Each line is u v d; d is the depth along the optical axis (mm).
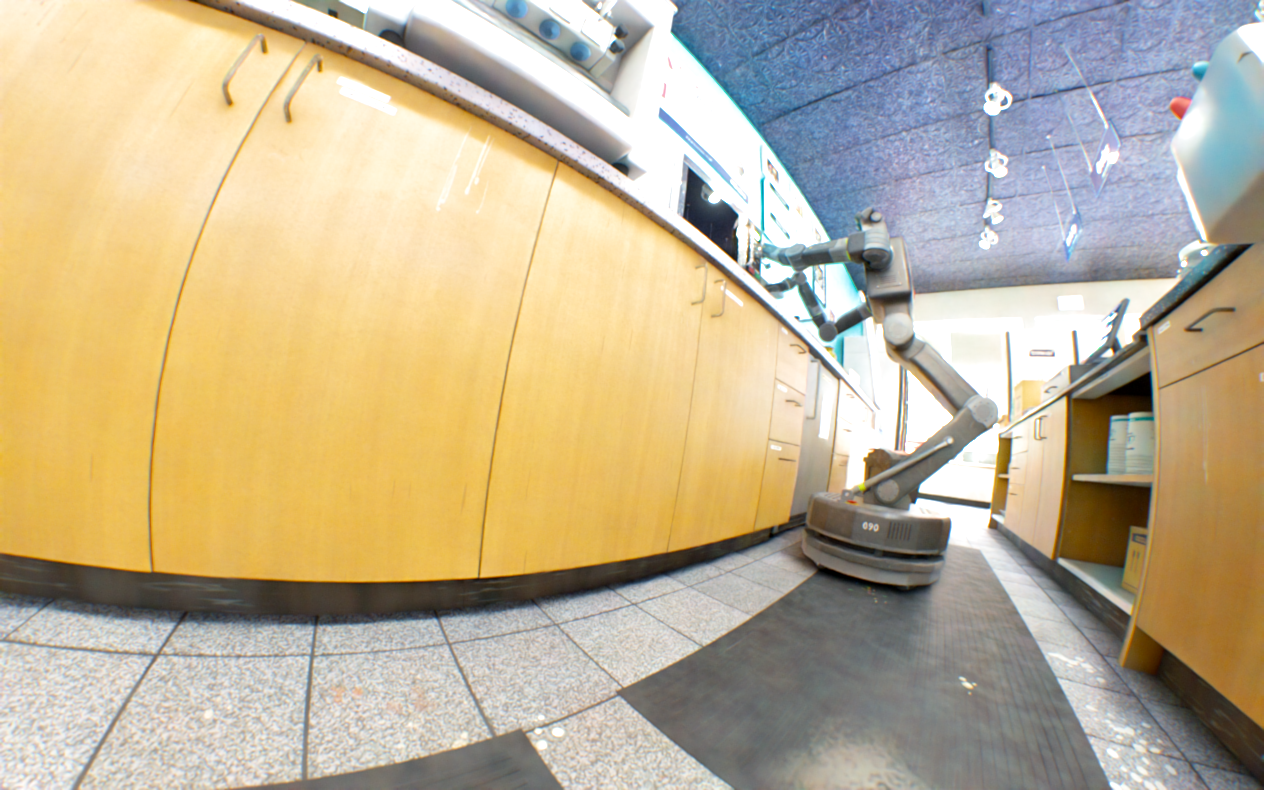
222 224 252
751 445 1043
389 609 466
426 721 281
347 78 313
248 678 228
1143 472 414
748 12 1414
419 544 443
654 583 826
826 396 1585
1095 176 872
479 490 505
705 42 1704
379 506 407
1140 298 1749
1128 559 385
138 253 189
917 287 4030
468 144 450
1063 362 1564
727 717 360
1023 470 1205
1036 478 1007
